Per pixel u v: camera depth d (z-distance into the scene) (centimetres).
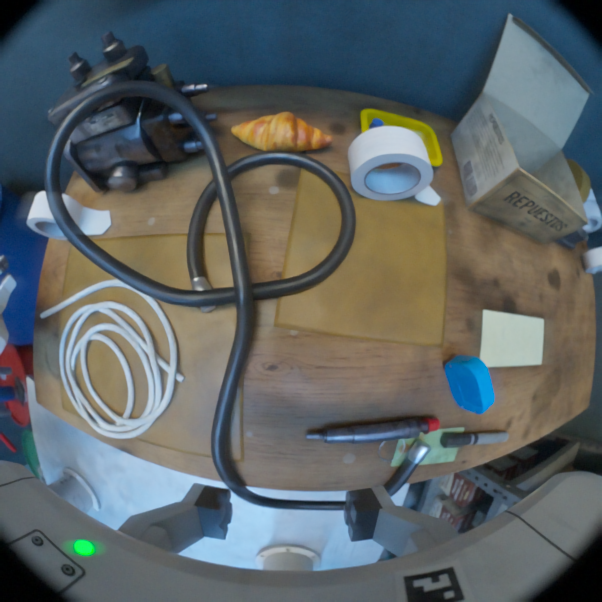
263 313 25.3
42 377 21.9
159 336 24.3
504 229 28.6
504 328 25.7
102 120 15.3
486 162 23.1
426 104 31.2
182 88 19.6
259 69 28.7
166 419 22.7
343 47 23.5
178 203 27.2
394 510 5.4
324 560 26.2
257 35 21.8
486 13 8.8
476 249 27.6
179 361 24.0
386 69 26.2
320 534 27.8
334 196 27.9
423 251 27.1
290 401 23.8
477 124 23.4
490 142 21.4
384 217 27.6
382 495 6.4
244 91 31.2
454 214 28.4
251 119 29.9
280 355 24.6
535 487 25.1
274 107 30.5
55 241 25.8
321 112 30.6
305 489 21.9
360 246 26.9
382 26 18.2
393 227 27.5
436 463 22.6
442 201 28.6
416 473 22.3
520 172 17.5
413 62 23.3
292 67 28.3
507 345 25.3
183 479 29.1
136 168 24.7
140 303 24.9
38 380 21.7
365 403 23.9
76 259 25.4
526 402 23.9
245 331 21.8
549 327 26.2
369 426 22.3
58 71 14.9
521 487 25.6
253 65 27.8
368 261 26.6
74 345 23.4
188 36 20.0
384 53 23.1
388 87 29.8
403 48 21.2
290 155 27.0
